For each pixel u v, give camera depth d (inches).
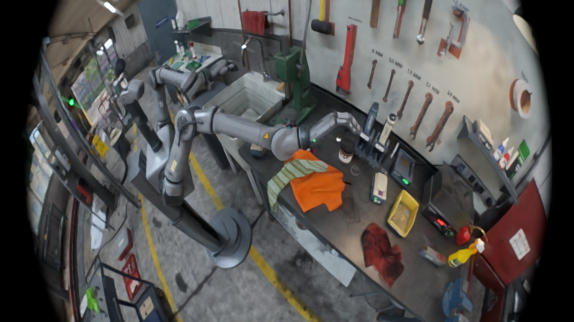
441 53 13.40
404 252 20.53
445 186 17.55
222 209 62.85
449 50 12.61
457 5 7.26
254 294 47.21
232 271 51.44
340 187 27.26
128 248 49.29
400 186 27.07
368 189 27.49
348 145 28.79
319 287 47.67
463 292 10.60
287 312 43.73
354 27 23.61
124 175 74.63
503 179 7.41
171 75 19.48
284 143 17.81
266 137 18.04
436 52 14.73
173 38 87.57
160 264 49.85
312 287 47.89
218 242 50.05
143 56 232.68
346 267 43.95
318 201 26.70
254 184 55.78
